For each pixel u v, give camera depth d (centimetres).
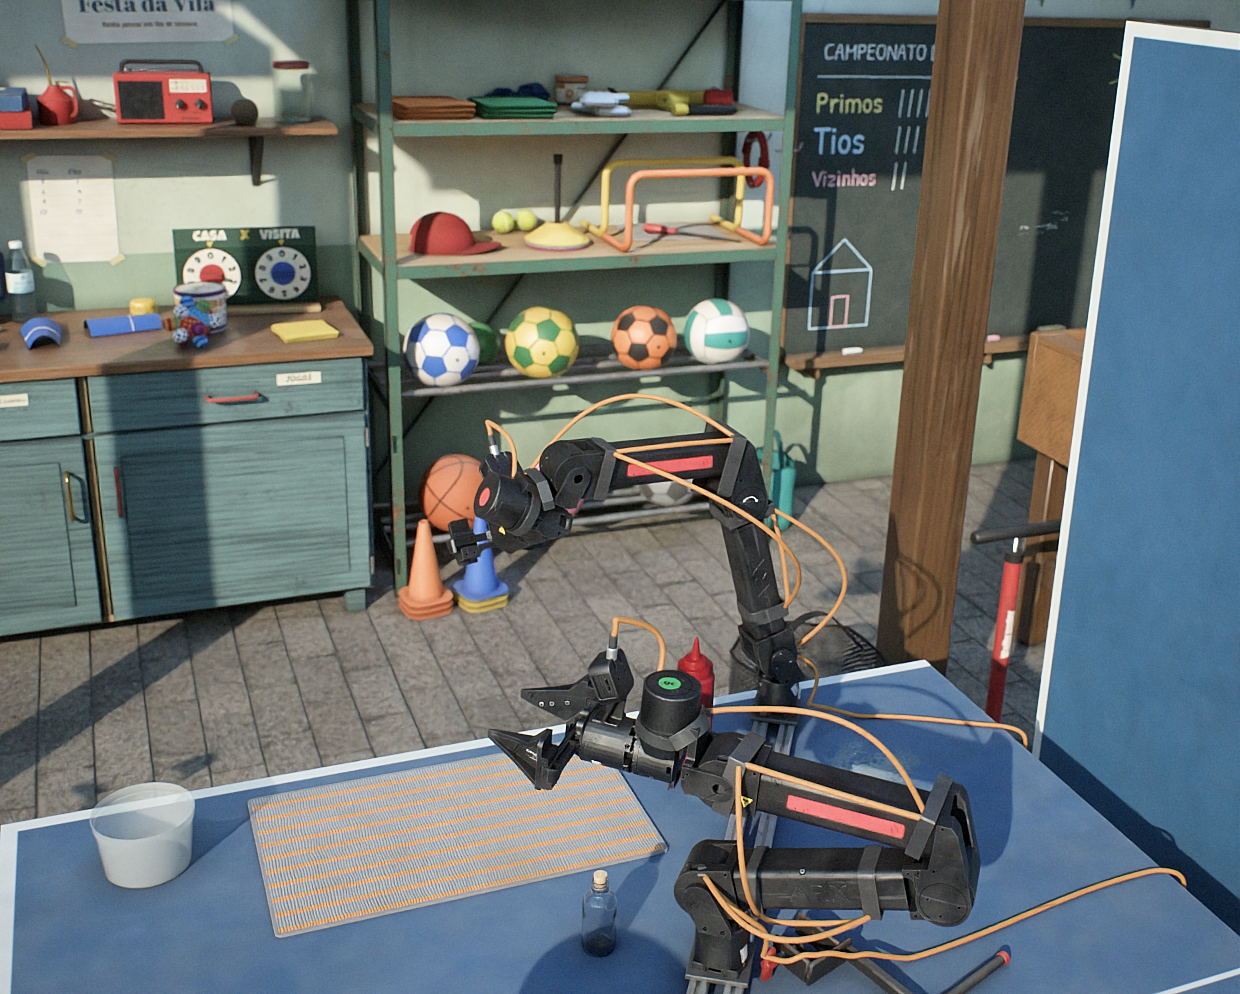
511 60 415.6
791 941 143.5
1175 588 208.3
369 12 395.8
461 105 376.5
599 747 150.1
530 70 418.8
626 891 172.3
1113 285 213.4
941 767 200.9
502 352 437.2
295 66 378.2
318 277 415.2
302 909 166.2
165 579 372.2
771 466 446.2
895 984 156.0
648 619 404.5
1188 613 206.3
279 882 170.6
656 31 429.6
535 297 443.4
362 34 397.1
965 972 161.2
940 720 212.0
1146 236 205.4
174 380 356.2
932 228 278.4
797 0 396.9
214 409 362.5
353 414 377.6
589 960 160.5
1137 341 209.8
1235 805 201.8
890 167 475.8
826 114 459.9
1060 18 480.9
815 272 478.2
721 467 187.7
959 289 278.8
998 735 209.6
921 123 474.7
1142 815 221.4
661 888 173.1
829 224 474.1
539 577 427.5
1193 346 199.1
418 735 342.4
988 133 269.3
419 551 397.1
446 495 409.7
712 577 432.4
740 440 184.8
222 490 370.0
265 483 373.9
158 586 372.1
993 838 185.5
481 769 195.0
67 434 350.5
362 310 422.0
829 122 461.3
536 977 157.6
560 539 454.4
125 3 371.4
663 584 426.6
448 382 399.8
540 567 434.1
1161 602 211.5
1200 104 192.5
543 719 351.8
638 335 417.9
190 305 361.8
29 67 367.9
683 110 401.3
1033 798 194.5
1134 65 203.7
